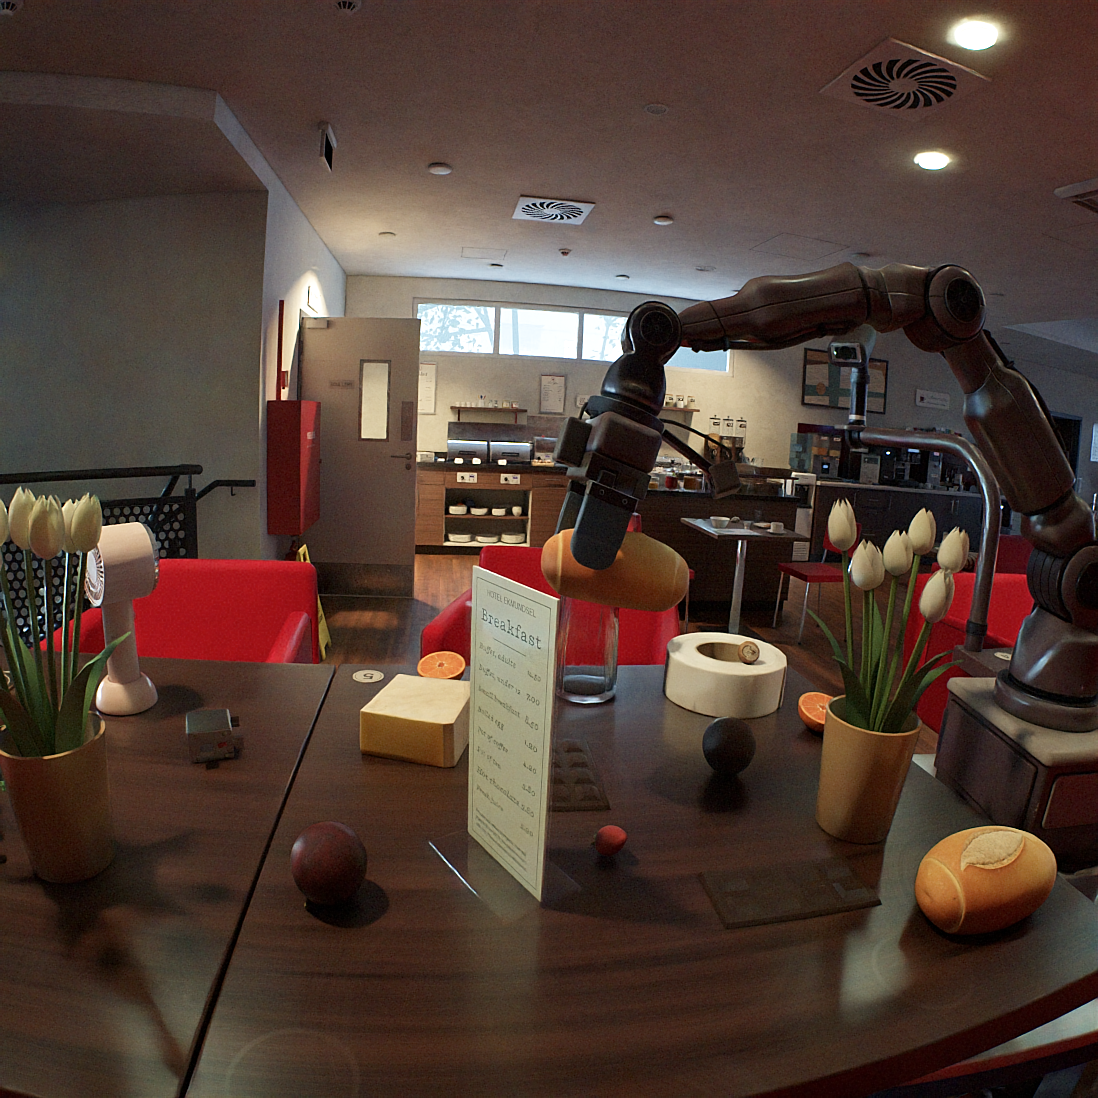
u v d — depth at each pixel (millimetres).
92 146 2659
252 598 1281
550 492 6997
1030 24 1548
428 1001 352
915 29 1790
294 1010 332
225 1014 319
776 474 5224
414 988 361
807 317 549
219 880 434
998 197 3046
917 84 2130
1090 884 519
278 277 4066
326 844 414
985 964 358
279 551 4502
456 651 1244
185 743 624
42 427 3653
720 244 5017
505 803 469
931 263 4597
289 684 797
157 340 3682
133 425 3747
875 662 552
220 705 719
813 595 6017
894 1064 303
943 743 704
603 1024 341
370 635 4376
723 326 555
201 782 558
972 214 3397
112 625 659
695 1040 328
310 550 5140
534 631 425
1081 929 370
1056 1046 381
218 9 1915
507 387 7361
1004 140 2397
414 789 589
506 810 468
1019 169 2636
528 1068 309
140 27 1937
